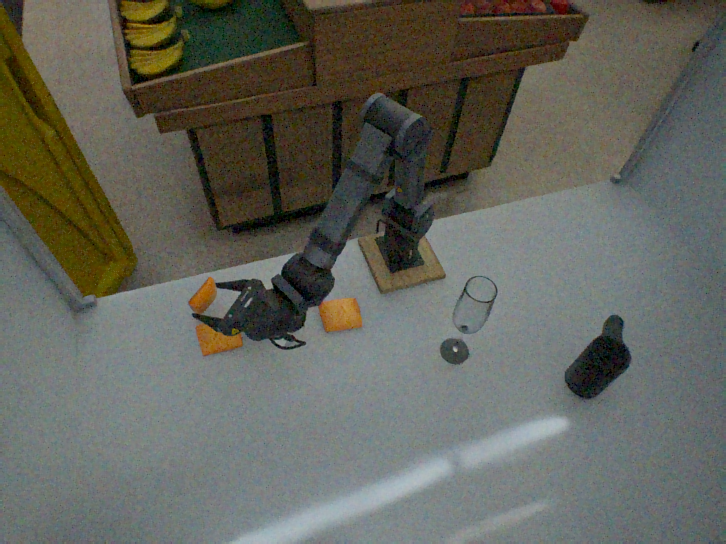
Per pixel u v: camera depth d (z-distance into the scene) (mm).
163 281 1891
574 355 964
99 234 1670
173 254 1971
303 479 805
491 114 1952
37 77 1271
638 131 2596
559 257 1113
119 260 1796
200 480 797
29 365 725
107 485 786
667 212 1178
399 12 1380
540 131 2559
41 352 775
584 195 1239
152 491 784
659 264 1114
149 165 2274
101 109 2506
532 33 1623
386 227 1056
